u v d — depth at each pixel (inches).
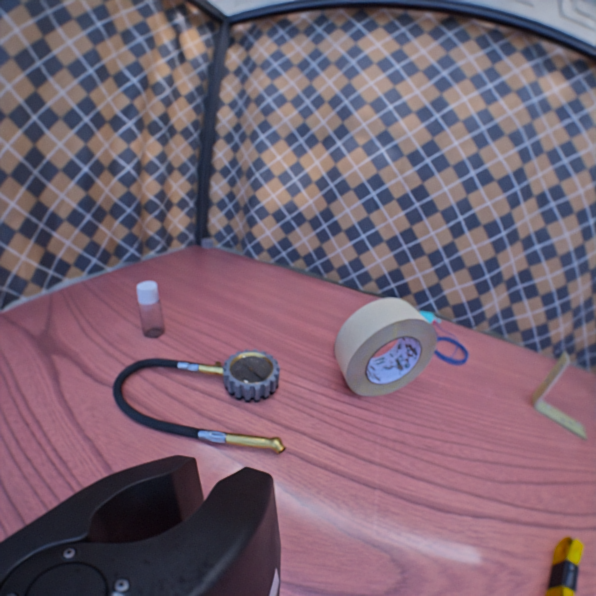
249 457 8.20
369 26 14.68
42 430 6.21
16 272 12.06
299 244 27.27
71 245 16.37
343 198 22.71
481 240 18.43
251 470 4.14
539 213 15.58
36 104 9.09
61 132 11.87
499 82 12.67
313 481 7.66
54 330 11.39
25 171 10.46
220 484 3.42
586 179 11.72
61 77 9.62
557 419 10.19
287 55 19.00
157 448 7.58
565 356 10.21
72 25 7.75
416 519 6.30
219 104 23.78
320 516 6.44
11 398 6.59
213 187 28.25
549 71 10.04
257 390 10.23
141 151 19.08
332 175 22.43
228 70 21.79
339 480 7.78
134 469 3.41
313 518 6.35
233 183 27.64
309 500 6.95
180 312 16.32
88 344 11.35
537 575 3.21
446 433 10.04
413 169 19.40
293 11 15.57
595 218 12.34
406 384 13.22
